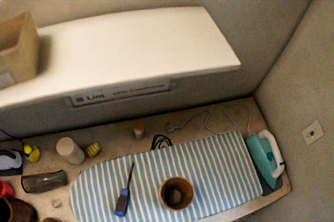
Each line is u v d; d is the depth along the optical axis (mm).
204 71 392
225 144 787
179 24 451
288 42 727
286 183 815
